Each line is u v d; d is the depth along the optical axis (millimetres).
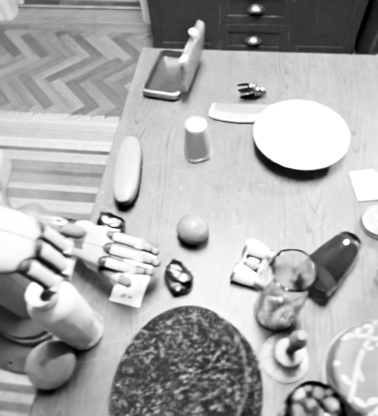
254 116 961
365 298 707
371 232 764
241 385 504
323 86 1027
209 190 856
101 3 2962
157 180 877
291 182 858
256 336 678
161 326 552
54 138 2189
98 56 2598
